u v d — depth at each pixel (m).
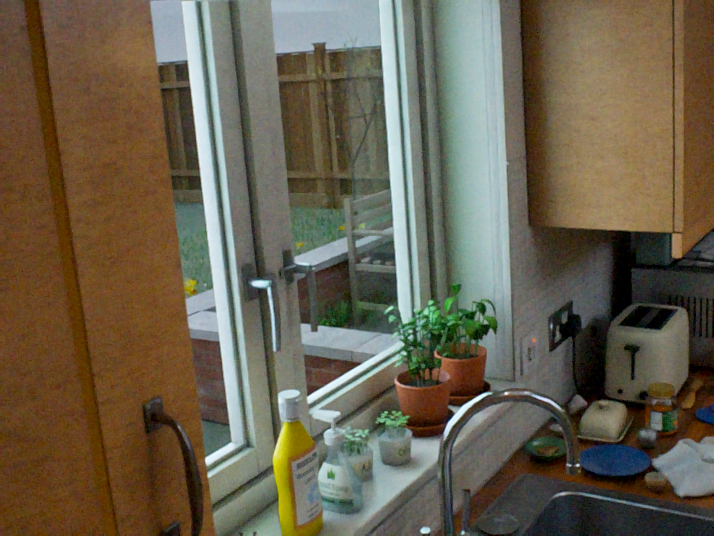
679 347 2.242
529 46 1.921
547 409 1.510
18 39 0.527
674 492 1.811
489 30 1.854
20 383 0.545
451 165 1.975
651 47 1.786
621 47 1.818
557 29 1.880
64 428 0.576
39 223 0.549
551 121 1.935
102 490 0.602
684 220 1.841
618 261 2.584
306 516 1.416
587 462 1.936
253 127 1.453
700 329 2.400
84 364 0.582
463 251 2.010
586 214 1.942
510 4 1.871
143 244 0.612
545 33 1.896
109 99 0.579
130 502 0.618
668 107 1.797
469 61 1.894
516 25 1.903
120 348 0.601
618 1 1.799
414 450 1.718
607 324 2.539
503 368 2.025
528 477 1.920
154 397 0.630
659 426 2.055
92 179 0.572
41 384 0.558
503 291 1.980
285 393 1.400
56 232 0.560
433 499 1.725
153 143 0.613
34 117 0.541
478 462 1.884
